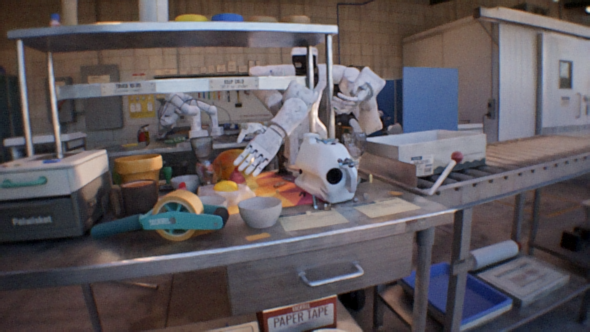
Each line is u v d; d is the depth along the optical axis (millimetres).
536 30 3828
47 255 543
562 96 4030
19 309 1638
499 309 1149
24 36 780
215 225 609
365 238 670
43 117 4058
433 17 5745
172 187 963
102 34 867
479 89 4041
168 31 914
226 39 1080
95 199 703
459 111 4436
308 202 850
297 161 983
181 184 797
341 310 1362
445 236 2610
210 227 610
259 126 918
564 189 3678
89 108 4101
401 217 706
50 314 1625
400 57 5635
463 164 1073
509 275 1438
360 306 1626
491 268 1600
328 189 817
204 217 607
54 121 1026
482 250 1613
